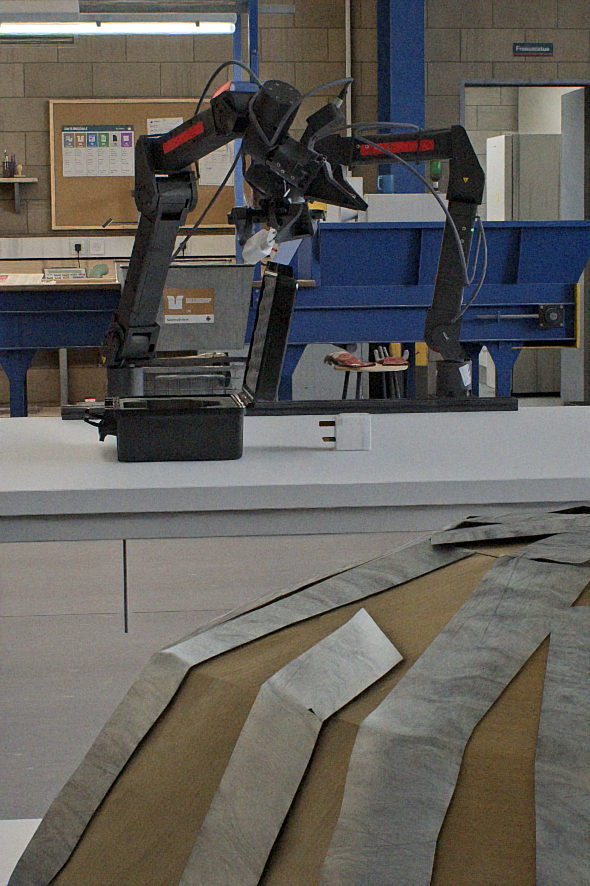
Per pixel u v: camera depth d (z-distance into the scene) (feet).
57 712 16.840
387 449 9.333
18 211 38.872
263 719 5.266
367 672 5.127
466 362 11.133
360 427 9.284
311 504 8.147
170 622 20.641
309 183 9.522
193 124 10.125
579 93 41.264
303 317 29.606
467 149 10.937
